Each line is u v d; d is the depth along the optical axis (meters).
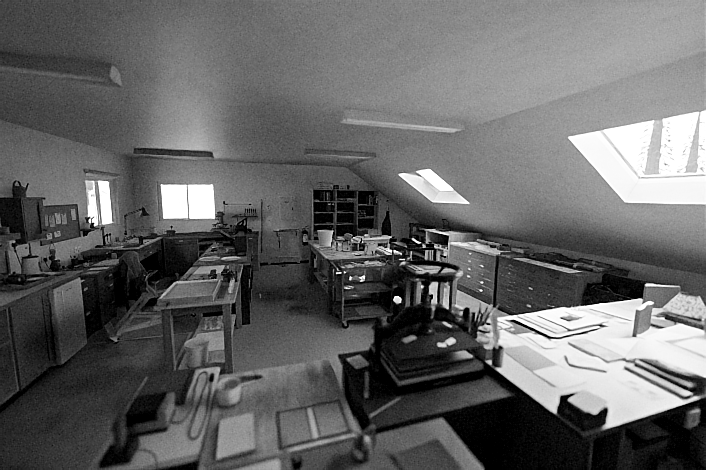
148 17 1.308
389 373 1.611
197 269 3.673
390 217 8.521
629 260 3.839
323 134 3.763
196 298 2.557
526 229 4.831
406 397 1.512
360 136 3.858
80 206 4.621
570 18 1.273
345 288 4.143
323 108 2.639
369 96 2.305
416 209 7.686
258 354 3.369
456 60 1.678
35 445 2.121
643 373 1.638
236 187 7.200
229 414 1.406
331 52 1.604
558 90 2.122
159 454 1.185
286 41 1.496
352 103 2.485
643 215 2.923
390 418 1.367
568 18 1.273
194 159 6.701
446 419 1.454
